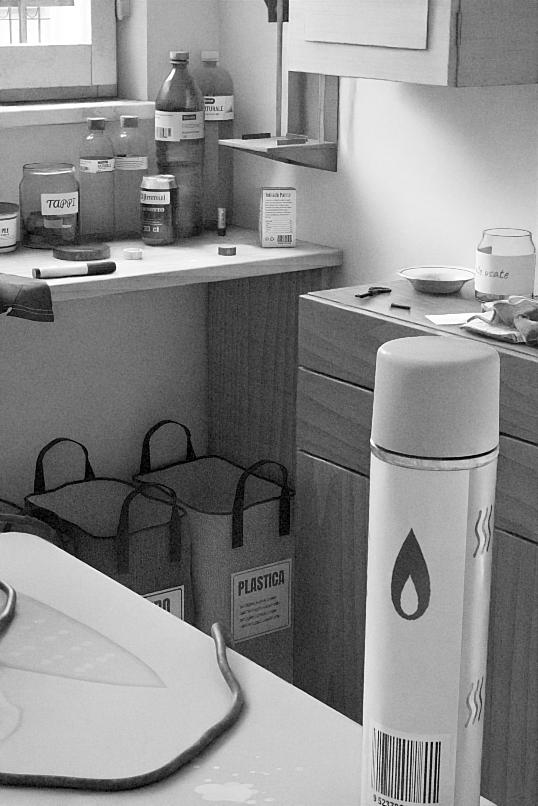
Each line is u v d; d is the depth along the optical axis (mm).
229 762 850
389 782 754
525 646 2136
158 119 2843
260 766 846
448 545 717
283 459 2980
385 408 715
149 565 2746
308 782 830
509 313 2149
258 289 2964
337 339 2363
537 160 2399
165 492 2903
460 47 2255
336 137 2763
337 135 2762
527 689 2146
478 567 728
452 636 730
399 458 712
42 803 807
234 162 3020
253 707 912
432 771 746
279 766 846
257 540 2870
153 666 963
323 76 2723
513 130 2429
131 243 2833
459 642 732
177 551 2768
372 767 761
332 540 2445
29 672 953
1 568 1113
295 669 2576
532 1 2317
